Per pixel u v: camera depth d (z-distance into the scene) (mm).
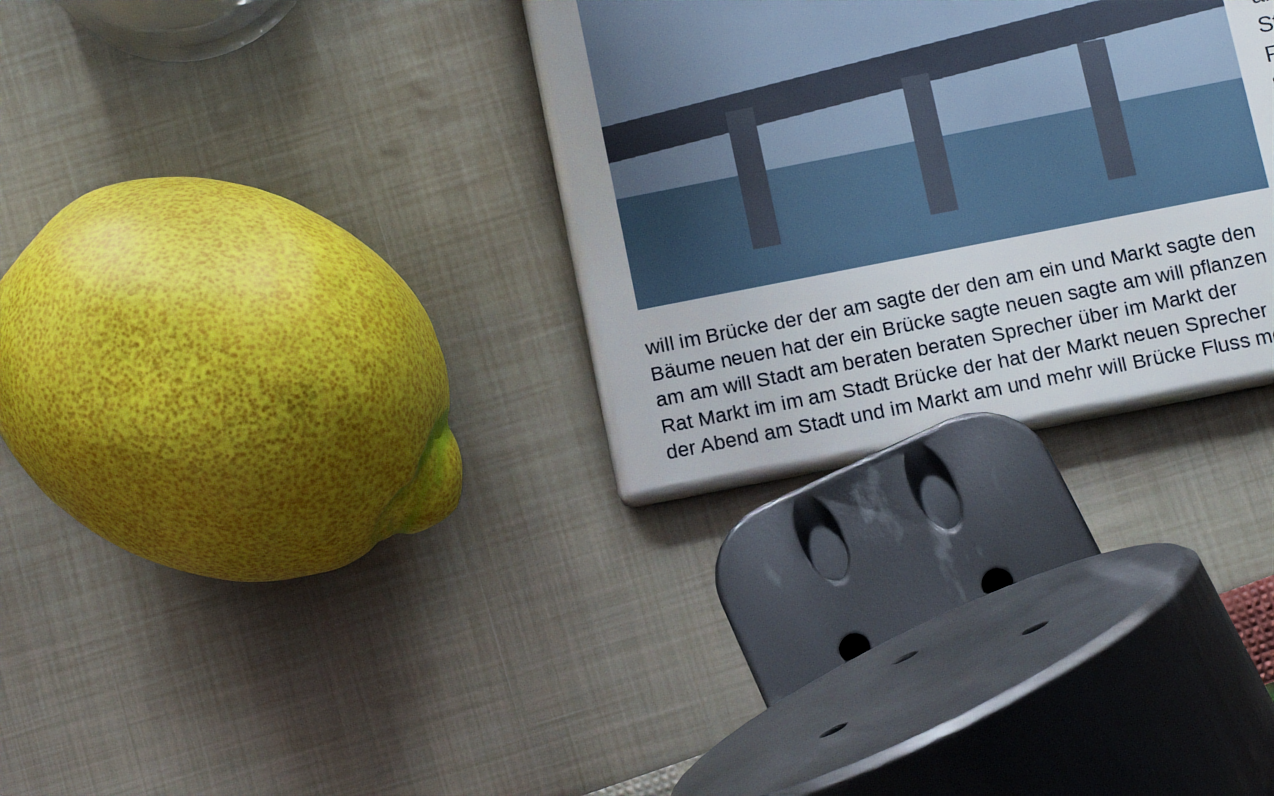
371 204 544
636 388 527
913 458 337
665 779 519
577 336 537
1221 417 528
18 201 548
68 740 528
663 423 525
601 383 528
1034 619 271
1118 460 528
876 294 528
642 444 525
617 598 528
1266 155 529
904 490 335
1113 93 532
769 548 337
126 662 530
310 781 524
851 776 244
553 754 523
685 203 533
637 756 522
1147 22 535
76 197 547
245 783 525
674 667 525
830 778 246
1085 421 529
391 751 525
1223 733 252
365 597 530
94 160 548
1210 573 523
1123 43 534
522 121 546
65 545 535
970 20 536
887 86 535
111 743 528
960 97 534
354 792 524
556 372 536
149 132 549
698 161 534
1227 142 530
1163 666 249
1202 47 533
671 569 528
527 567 530
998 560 329
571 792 522
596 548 530
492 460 534
